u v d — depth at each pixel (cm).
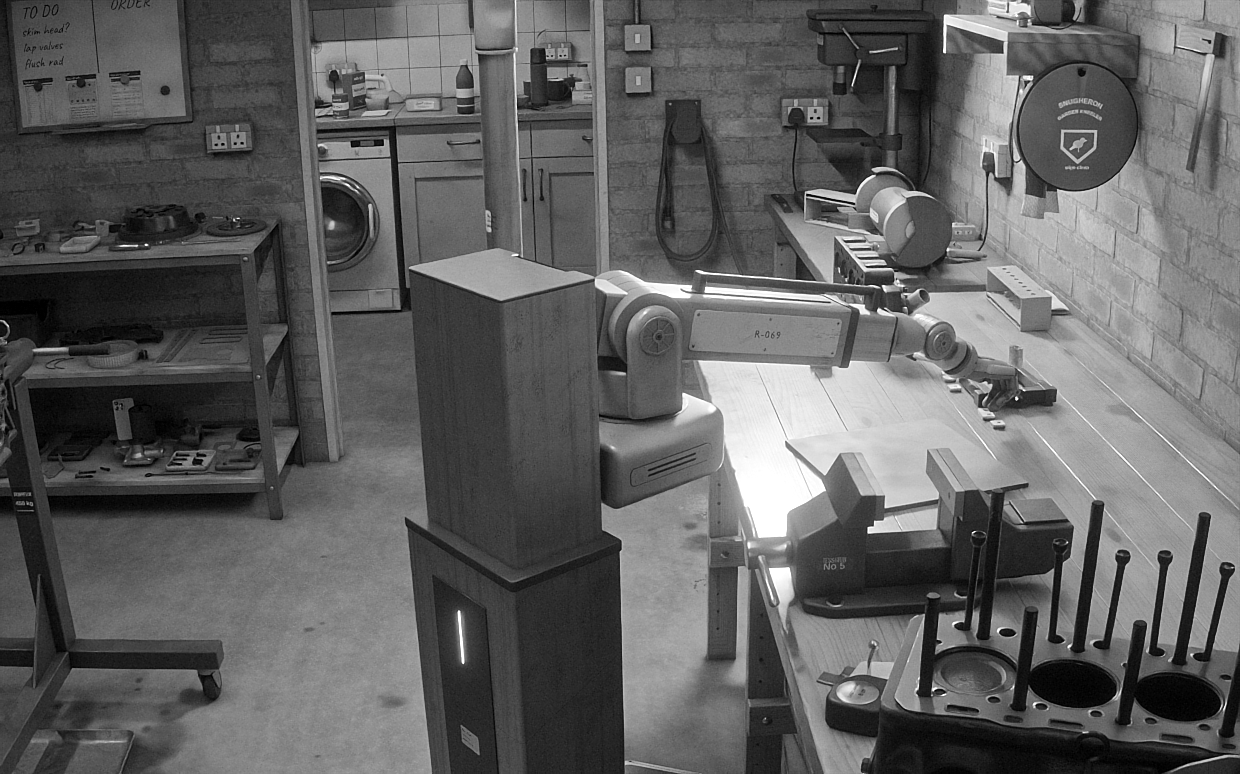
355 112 596.6
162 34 392.9
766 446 220.9
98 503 410.5
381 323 592.4
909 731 86.5
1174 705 88.6
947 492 165.5
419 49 625.5
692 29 402.6
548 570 172.4
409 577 363.4
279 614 343.5
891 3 402.7
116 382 383.2
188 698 303.8
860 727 141.1
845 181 420.2
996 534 91.3
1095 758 80.8
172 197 410.8
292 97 402.9
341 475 431.2
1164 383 242.7
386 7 618.3
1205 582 169.9
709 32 403.2
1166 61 233.7
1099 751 81.3
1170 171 235.8
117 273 417.6
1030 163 248.6
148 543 383.3
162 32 392.7
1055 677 91.2
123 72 395.8
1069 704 91.7
